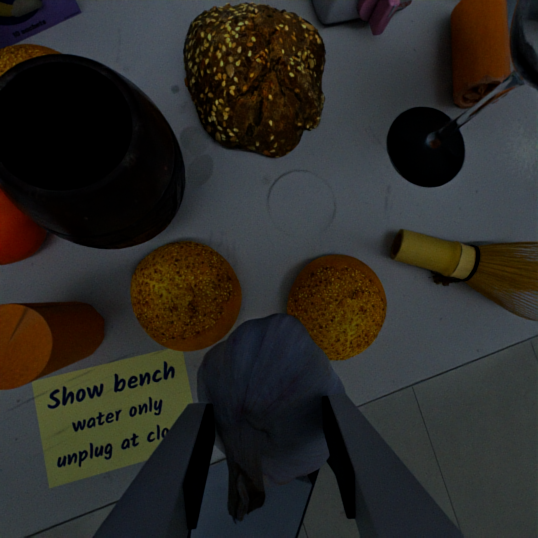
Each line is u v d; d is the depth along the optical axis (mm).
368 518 66
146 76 263
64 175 206
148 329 220
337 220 271
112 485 230
